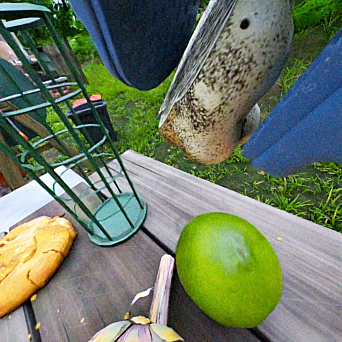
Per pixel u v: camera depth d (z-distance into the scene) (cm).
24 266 18.4
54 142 115.8
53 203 29.2
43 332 16.2
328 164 115.6
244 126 5.2
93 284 18.0
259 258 10.5
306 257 16.0
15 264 18.7
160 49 5.6
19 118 101.1
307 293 14.3
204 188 24.2
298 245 16.7
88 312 16.4
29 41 14.3
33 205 59.9
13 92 101.9
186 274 11.5
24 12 9.6
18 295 17.4
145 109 282.1
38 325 16.8
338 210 92.6
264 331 13.2
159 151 172.7
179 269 12.4
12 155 13.5
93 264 19.5
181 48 6.4
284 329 13.1
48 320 16.8
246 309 9.9
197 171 136.5
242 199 21.5
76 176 68.4
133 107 303.1
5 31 9.1
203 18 6.7
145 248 19.4
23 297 17.7
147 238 20.2
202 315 14.4
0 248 20.8
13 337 16.5
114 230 21.3
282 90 212.4
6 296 17.2
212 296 10.3
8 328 17.1
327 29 309.4
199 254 11.0
